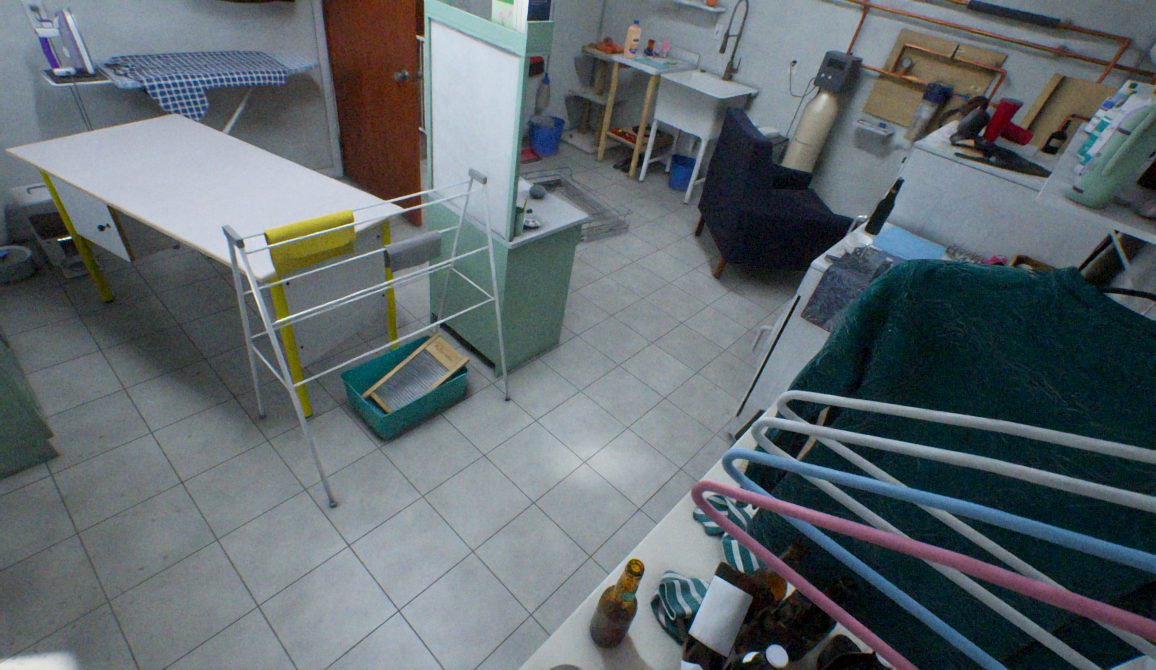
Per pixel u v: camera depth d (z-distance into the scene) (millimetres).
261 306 1569
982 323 606
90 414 2129
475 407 2468
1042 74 3215
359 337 2702
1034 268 2052
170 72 2636
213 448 2098
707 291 3550
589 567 1965
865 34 3725
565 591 1884
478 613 1783
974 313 607
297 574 1789
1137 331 520
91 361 2328
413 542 1934
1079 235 1971
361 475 2109
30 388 2037
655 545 1062
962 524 420
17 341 2349
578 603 1859
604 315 3167
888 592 368
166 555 1770
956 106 3530
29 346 2338
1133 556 264
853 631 344
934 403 696
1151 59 2742
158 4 2752
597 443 2417
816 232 3376
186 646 1586
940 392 688
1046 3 3091
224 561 1784
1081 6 3005
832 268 1932
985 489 678
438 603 1788
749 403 2401
